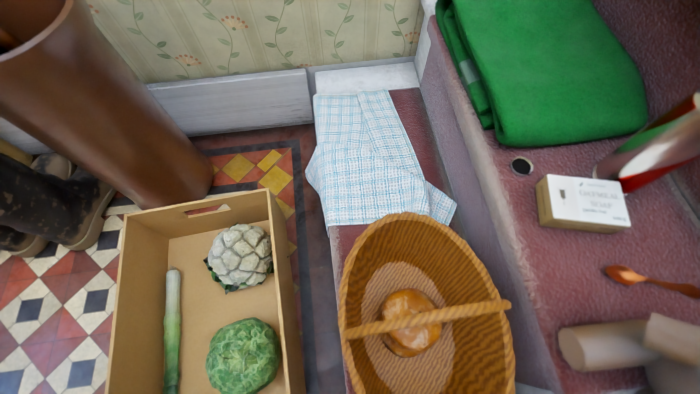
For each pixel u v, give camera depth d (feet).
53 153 2.841
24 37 1.743
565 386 1.116
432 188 2.082
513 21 1.627
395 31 2.389
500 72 1.490
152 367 2.103
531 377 1.432
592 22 1.625
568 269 1.283
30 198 2.087
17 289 2.475
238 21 2.153
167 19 2.075
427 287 1.844
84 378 2.213
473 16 1.630
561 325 1.194
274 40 2.320
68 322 2.369
